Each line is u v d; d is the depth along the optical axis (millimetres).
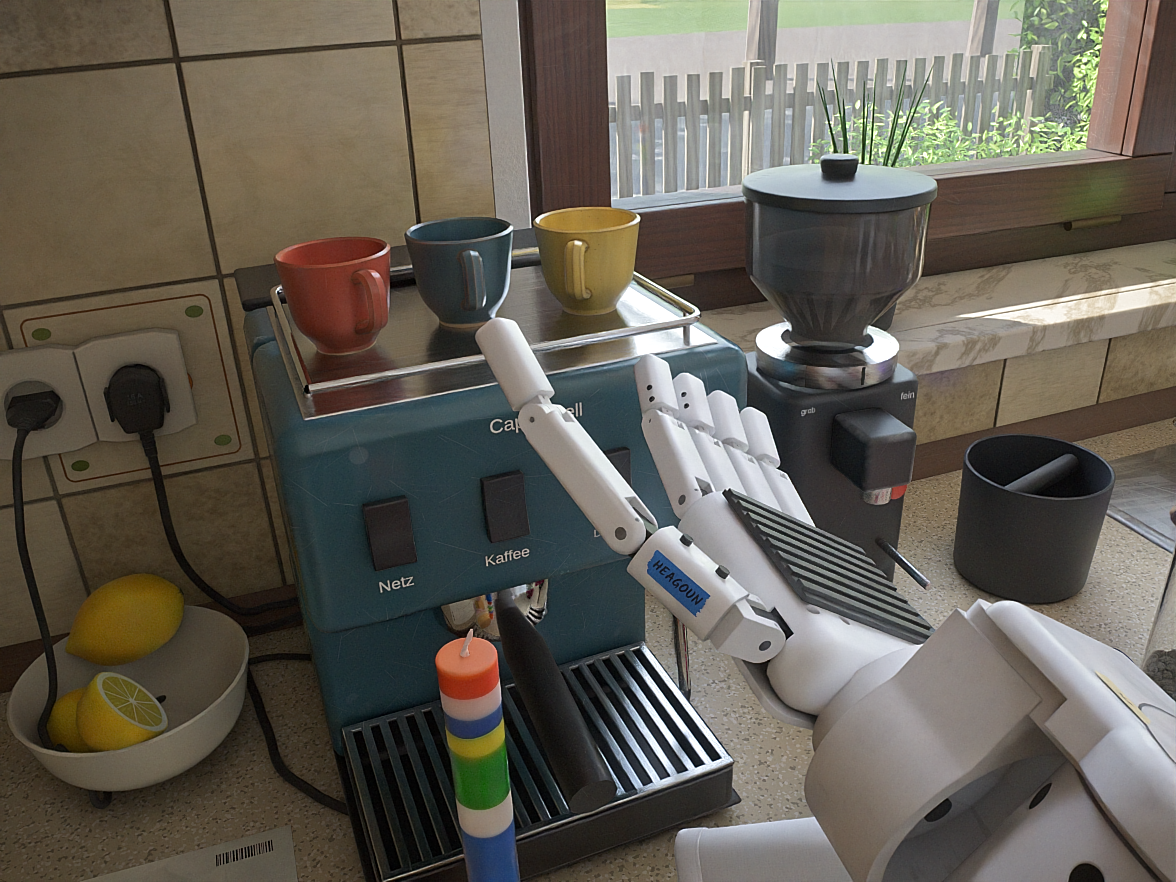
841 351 733
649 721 658
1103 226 1157
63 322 658
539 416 289
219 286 688
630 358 460
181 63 619
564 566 480
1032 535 752
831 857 425
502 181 735
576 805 422
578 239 488
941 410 984
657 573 269
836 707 267
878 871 236
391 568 441
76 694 620
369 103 670
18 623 734
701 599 263
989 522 773
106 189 633
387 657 615
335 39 645
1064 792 205
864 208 591
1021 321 941
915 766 231
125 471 716
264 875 570
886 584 336
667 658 744
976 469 839
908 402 682
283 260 474
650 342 477
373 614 448
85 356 660
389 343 492
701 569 267
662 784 563
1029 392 1019
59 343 663
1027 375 1007
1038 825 206
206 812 617
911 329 936
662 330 465
